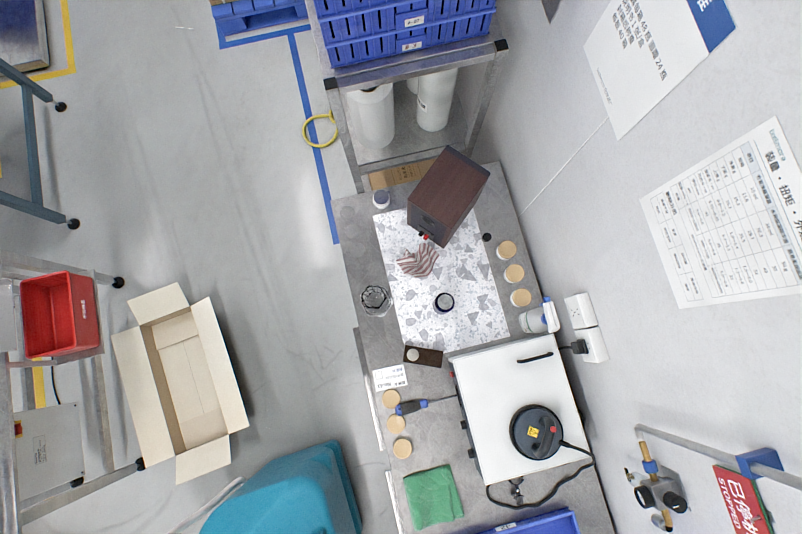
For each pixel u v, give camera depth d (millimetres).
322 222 2206
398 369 1340
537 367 1197
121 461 1991
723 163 591
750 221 570
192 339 2092
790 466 605
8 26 2323
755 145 537
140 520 1945
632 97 744
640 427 903
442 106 1404
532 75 1112
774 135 509
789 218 516
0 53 2292
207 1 2446
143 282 2146
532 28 1049
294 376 2063
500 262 1405
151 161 2265
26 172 2252
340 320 2113
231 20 2310
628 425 1054
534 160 1232
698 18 574
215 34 2406
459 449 1298
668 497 853
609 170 870
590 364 1189
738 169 569
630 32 709
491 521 1262
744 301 615
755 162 542
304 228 2199
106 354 2080
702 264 676
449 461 1292
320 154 2274
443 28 997
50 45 2391
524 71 1153
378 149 1553
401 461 1292
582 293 1093
